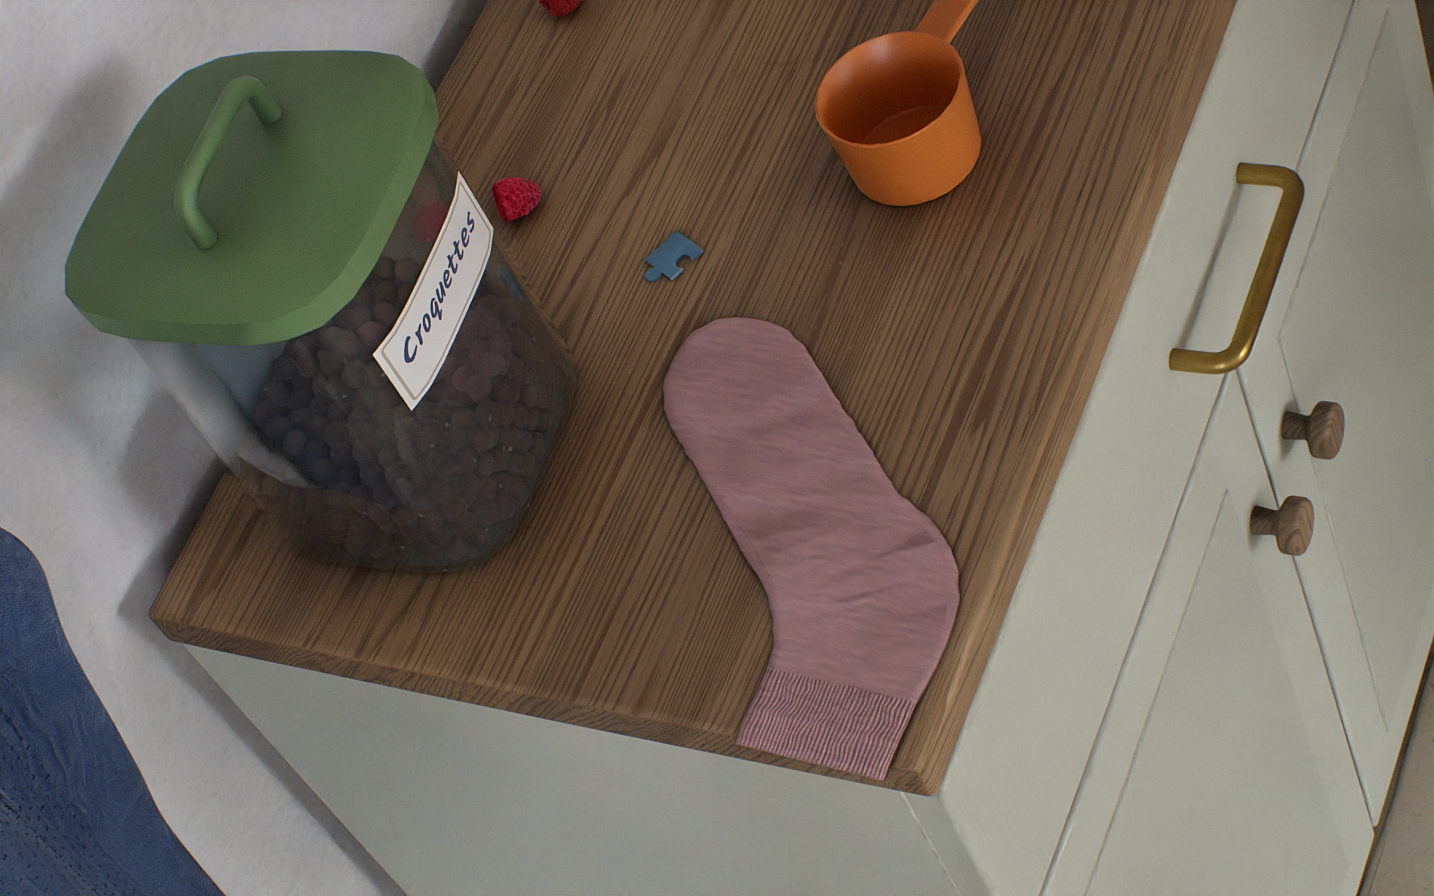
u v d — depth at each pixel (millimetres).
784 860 1269
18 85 1227
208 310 1120
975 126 1295
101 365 1300
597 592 1229
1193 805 1435
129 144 1205
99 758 1313
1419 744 1938
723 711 1167
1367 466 1653
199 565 1325
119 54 1283
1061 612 1235
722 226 1338
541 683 1209
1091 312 1227
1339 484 1603
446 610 1253
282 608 1289
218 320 1118
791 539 1206
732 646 1185
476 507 1250
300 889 1492
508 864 1429
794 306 1291
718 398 1270
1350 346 1588
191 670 1388
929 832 1178
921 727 1127
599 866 1376
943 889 1223
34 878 1169
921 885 1230
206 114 1198
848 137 1323
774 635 1179
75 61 1257
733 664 1179
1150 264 1280
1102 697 1296
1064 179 1280
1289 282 1474
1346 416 1598
